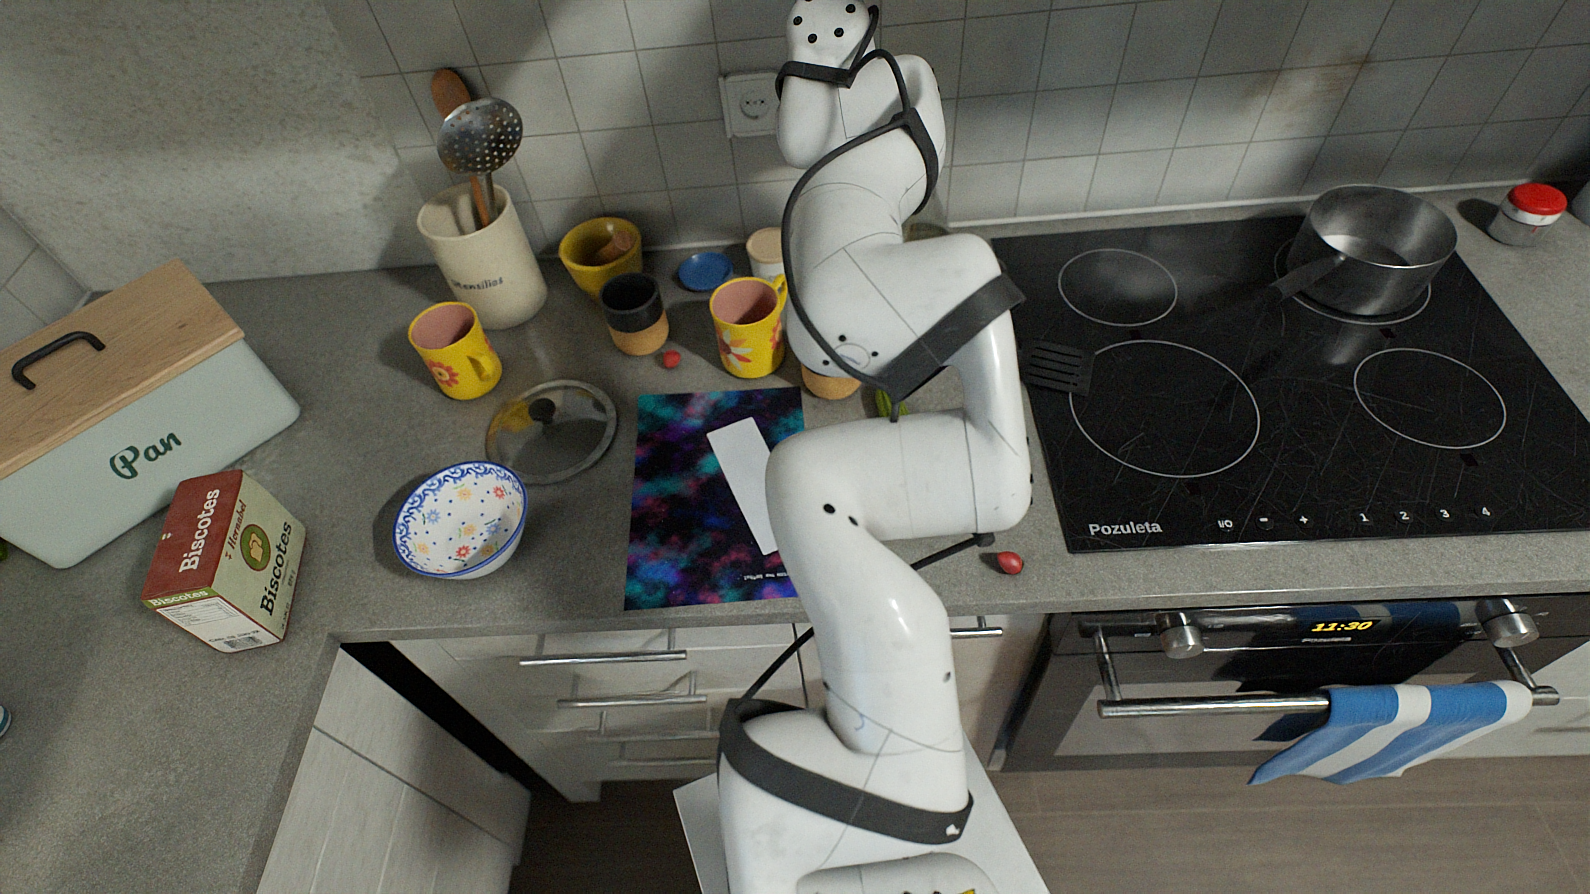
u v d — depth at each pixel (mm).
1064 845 1505
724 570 889
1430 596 826
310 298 1242
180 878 752
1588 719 1238
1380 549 833
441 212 1107
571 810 1625
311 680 860
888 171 601
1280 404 946
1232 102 1047
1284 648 930
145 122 1075
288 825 871
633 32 974
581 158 1111
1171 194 1158
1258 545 847
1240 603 839
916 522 523
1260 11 956
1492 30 973
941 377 1027
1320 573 824
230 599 813
